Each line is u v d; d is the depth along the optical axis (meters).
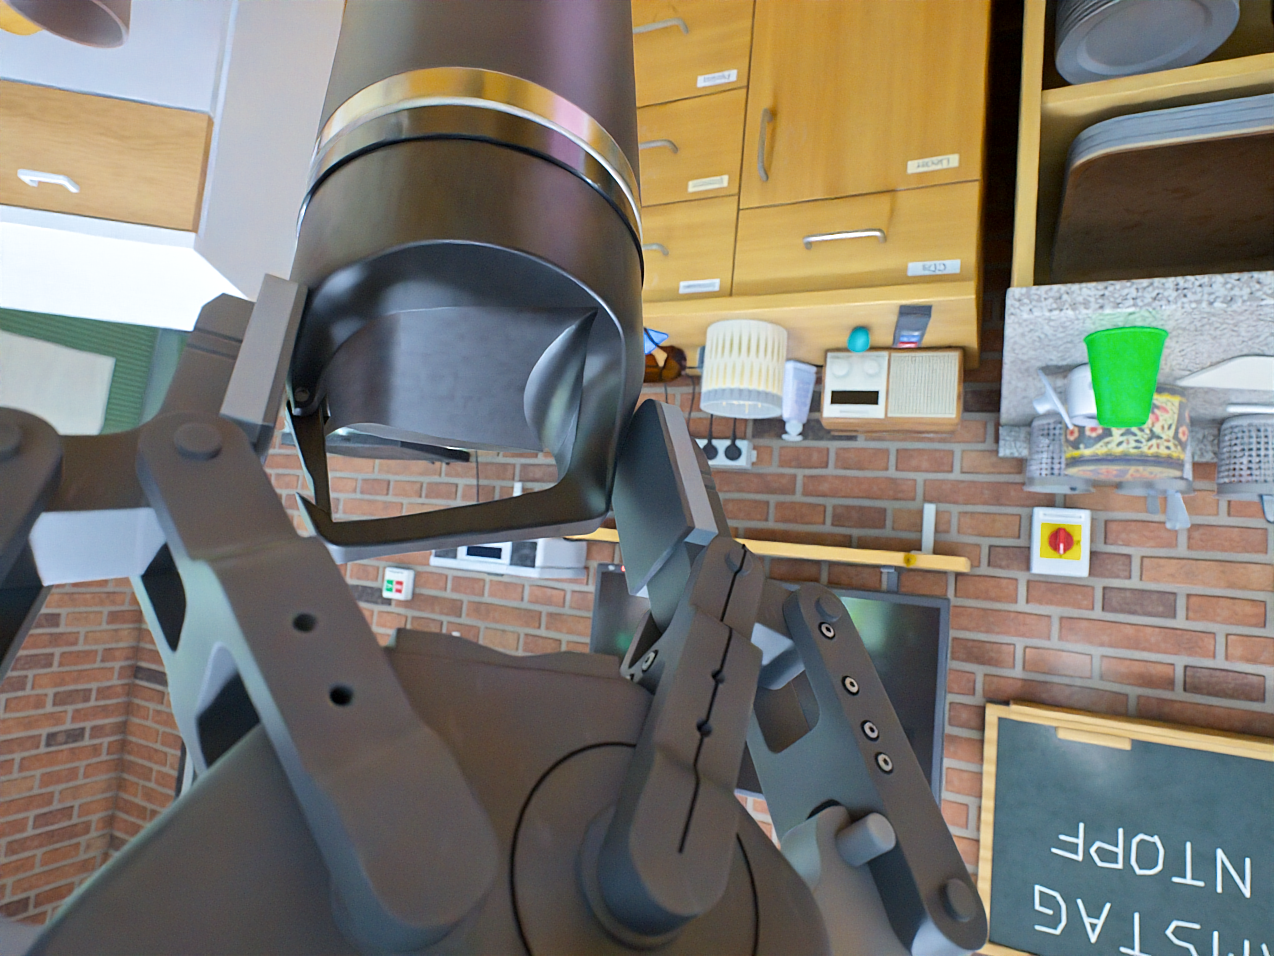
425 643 0.091
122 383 2.265
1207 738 1.214
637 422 0.158
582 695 0.096
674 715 0.093
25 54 0.890
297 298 0.120
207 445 0.090
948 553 1.485
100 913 0.060
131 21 0.913
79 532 0.086
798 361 1.561
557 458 0.158
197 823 0.067
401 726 0.075
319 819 0.068
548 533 0.141
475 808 0.071
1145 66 1.047
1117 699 1.335
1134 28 0.984
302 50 1.207
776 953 0.085
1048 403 1.024
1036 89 0.899
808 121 1.280
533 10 0.150
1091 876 1.309
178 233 0.898
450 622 1.994
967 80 1.173
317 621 0.078
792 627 0.131
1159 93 0.863
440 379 0.148
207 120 0.918
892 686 1.338
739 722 0.098
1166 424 1.045
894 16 1.237
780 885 0.092
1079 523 1.342
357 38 0.151
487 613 1.944
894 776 0.113
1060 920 1.320
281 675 0.073
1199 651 1.293
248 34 0.996
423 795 0.069
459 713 0.086
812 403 1.641
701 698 0.098
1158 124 0.865
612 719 0.096
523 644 1.884
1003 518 1.450
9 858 2.241
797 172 1.277
